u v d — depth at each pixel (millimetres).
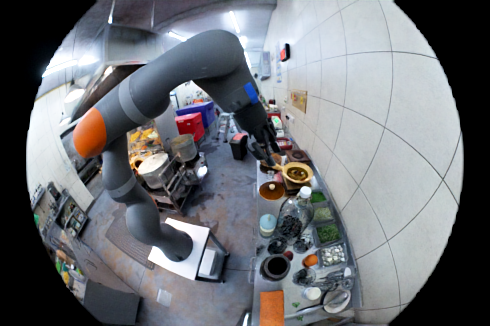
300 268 401
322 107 746
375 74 219
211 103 4099
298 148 1334
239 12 1274
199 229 731
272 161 326
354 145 461
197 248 615
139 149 1909
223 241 1314
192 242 640
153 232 372
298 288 318
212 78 177
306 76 903
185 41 124
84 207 1168
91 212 1299
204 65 149
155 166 1260
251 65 8506
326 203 659
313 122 938
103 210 1462
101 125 141
